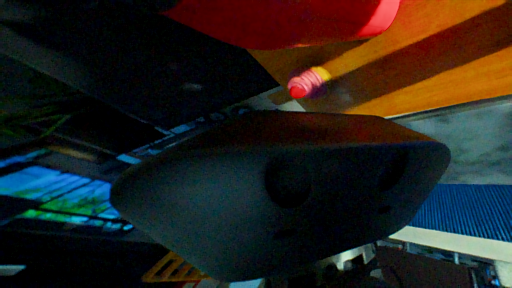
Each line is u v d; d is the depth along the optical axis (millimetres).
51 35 251
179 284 2752
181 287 2720
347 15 64
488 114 259
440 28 160
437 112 304
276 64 238
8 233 3111
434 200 1144
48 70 251
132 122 1245
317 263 60
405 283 798
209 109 405
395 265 878
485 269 975
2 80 668
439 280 763
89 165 3939
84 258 3453
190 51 372
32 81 503
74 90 980
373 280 56
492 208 966
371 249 76
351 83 238
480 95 210
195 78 382
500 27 149
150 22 325
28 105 933
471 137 311
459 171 428
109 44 291
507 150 320
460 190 1137
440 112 299
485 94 208
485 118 266
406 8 152
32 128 896
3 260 2833
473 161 376
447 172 447
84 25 272
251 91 474
